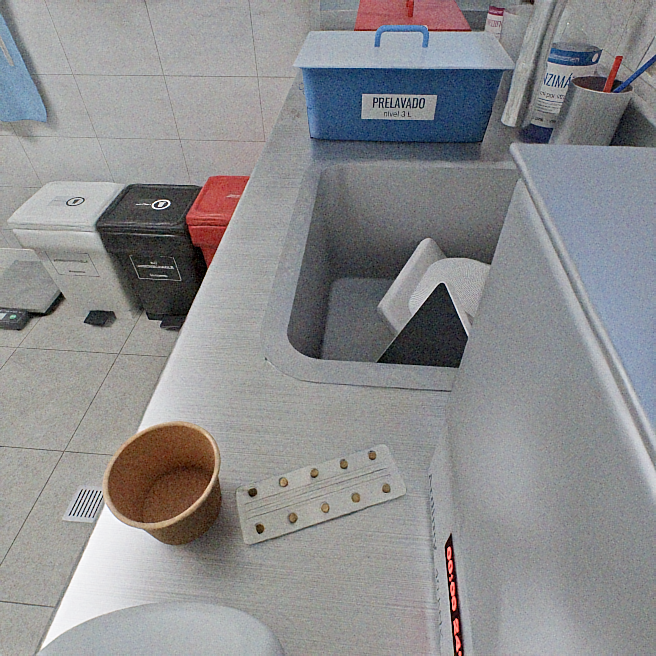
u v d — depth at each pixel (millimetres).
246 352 432
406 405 385
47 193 1564
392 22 942
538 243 134
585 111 629
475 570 181
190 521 281
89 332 1721
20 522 1210
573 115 643
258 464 349
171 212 1460
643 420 80
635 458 84
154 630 171
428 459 349
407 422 373
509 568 143
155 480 331
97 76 1408
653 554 76
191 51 1332
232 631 170
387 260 825
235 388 401
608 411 92
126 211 1469
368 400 390
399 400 389
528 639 125
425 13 999
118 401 1488
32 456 1350
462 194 726
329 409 384
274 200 637
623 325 96
